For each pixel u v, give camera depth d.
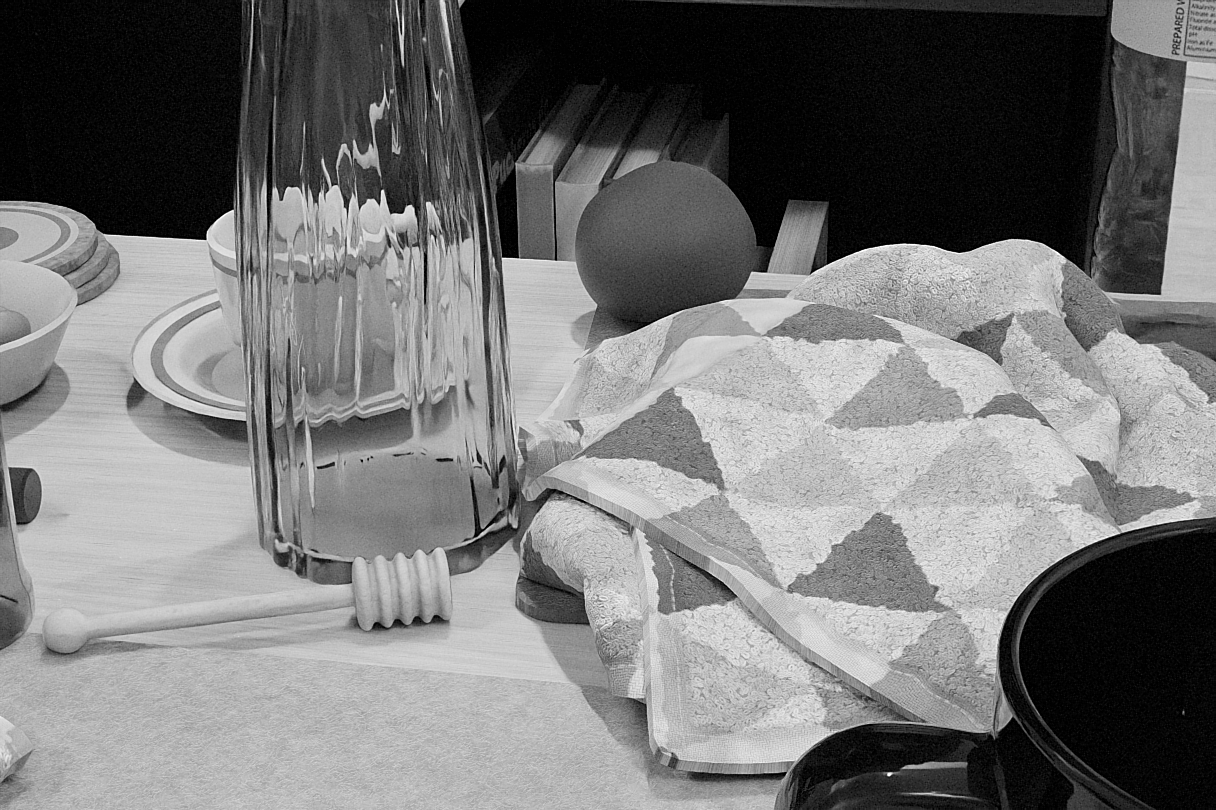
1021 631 0.402
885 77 1.248
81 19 1.329
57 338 0.693
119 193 1.379
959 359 0.598
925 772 0.386
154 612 0.558
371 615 0.563
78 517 0.633
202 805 0.497
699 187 0.721
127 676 0.548
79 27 1.332
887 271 0.657
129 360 0.737
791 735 0.502
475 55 1.096
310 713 0.531
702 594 0.534
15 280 0.733
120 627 0.556
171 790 0.503
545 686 0.541
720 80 1.268
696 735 0.500
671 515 0.555
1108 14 0.858
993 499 0.538
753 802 0.495
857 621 0.520
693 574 0.540
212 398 0.676
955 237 1.284
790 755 0.497
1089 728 0.441
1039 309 0.640
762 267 1.057
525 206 0.984
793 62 1.255
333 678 0.546
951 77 1.241
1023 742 0.375
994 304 0.642
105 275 0.794
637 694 0.513
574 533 0.553
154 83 1.339
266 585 0.595
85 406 0.704
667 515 0.555
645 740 0.519
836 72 1.252
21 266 0.733
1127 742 0.449
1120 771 0.449
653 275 0.716
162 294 0.791
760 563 0.539
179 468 0.662
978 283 0.644
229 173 1.358
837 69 1.251
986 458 0.553
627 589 0.531
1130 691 0.445
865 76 1.250
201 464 0.664
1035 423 0.563
